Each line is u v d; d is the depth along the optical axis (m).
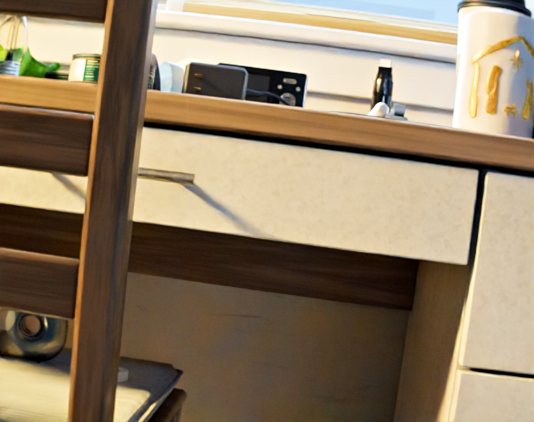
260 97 0.982
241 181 0.810
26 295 0.683
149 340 1.431
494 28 0.877
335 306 1.410
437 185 0.797
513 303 0.791
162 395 0.927
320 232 0.804
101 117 0.652
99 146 0.655
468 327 0.793
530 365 0.789
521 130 0.879
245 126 0.805
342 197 0.803
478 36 0.887
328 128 0.800
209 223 0.812
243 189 0.810
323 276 1.326
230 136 0.860
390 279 1.319
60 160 0.668
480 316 0.793
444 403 0.843
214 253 1.338
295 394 1.412
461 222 0.795
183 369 1.426
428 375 1.003
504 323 0.791
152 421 0.906
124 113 0.651
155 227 1.345
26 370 0.911
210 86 0.906
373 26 1.403
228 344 1.421
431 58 1.388
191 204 0.813
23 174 0.825
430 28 1.489
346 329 1.408
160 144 0.816
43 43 1.435
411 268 1.317
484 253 0.793
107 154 0.655
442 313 0.959
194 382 1.424
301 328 1.413
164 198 0.815
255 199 0.809
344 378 1.407
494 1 0.953
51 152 0.668
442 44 1.368
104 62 0.649
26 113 0.666
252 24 1.386
